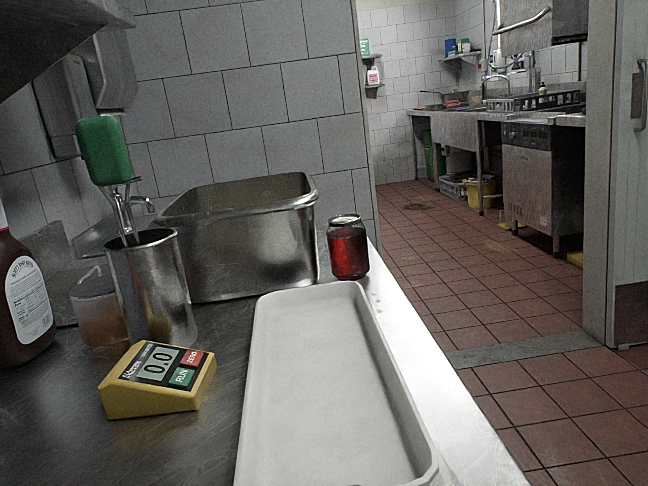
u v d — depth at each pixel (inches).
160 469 16.59
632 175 73.87
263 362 21.78
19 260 25.53
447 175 219.62
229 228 28.84
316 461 15.82
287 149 70.07
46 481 16.84
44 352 26.87
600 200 78.36
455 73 243.65
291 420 18.02
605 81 73.01
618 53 69.48
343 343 23.08
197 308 29.97
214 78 66.64
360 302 25.67
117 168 21.15
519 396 73.57
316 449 16.35
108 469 16.97
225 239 29.03
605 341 83.44
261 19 65.20
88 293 25.95
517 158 132.60
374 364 20.76
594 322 85.29
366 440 16.45
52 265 41.50
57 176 46.67
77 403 21.35
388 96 243.71
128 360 20.69
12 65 35.68
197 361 21.39
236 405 19.55
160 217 28.61
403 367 20.56
